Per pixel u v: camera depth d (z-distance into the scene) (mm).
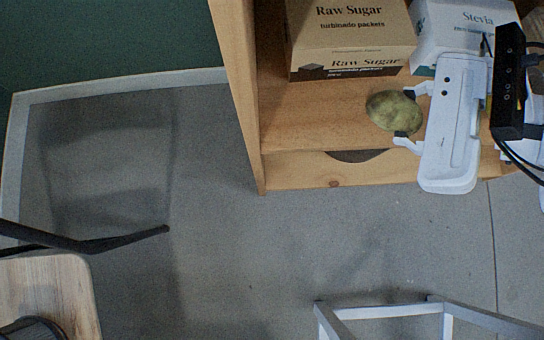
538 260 999
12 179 1018
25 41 761
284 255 1019
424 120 526
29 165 1079
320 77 530
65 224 1037
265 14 567
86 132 1102
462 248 1015
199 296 994
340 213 1043
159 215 1044
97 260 1014
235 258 1017
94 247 574
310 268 1010
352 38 446
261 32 559
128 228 1036
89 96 1130
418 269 1005
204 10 757
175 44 892
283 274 1007
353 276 1004
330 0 459
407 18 454
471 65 404
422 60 493
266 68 545
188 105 1117
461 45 446
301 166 951
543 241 1013
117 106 1120
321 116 528
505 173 927
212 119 1107
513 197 1047
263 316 981
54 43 798
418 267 1006
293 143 519
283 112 529
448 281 994
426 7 462
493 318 618
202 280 1004
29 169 1076
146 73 1036
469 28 452
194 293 995
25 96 1054
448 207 1044
